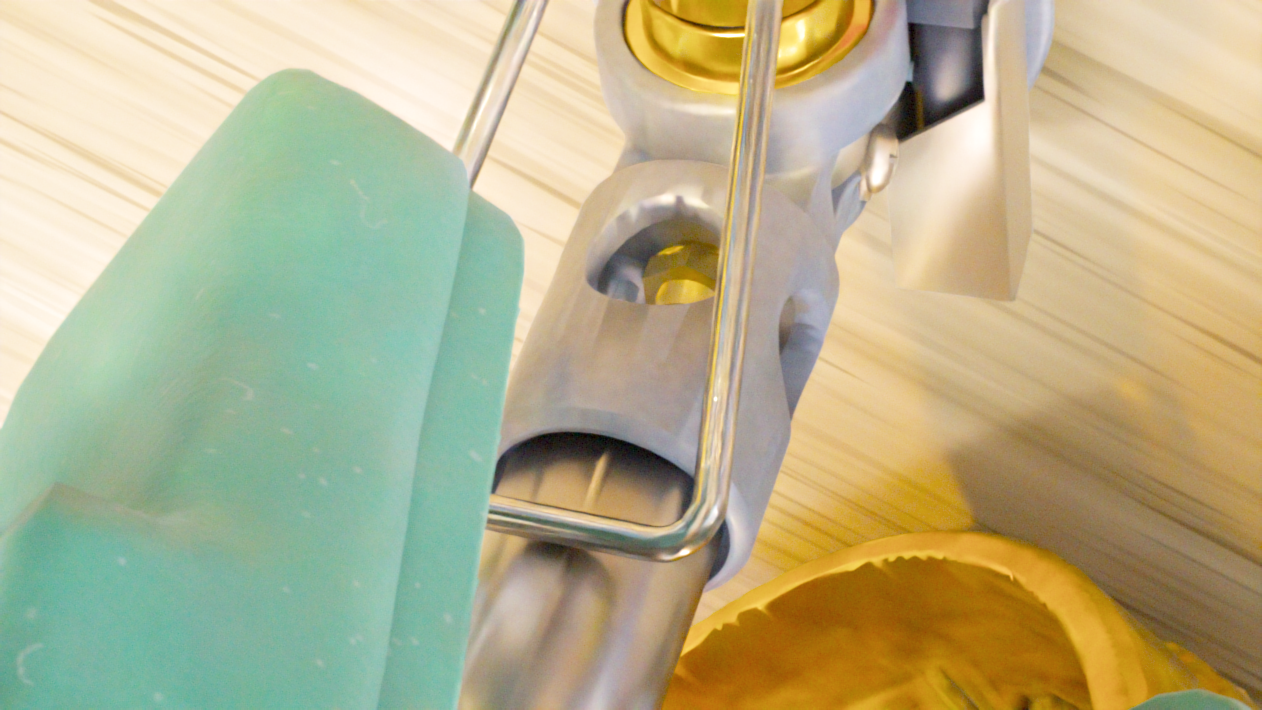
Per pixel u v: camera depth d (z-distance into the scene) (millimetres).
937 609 220
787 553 236
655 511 155
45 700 88
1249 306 204
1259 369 207
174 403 107
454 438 111
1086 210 202
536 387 158
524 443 159
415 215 118
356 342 110
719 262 152
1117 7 189
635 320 159
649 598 152
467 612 104
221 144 123
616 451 156
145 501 101
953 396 218
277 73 124
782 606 227
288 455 103
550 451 157
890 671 230
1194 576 225
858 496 229
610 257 172
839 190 176
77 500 95
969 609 218
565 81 207
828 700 234
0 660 89
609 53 172
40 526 93
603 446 156
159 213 126
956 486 225
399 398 110
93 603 92
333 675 96
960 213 186
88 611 92
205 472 101
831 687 233
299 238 113
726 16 166
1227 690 202
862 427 223
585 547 151
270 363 108
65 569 92
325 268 112
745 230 152
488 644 149
